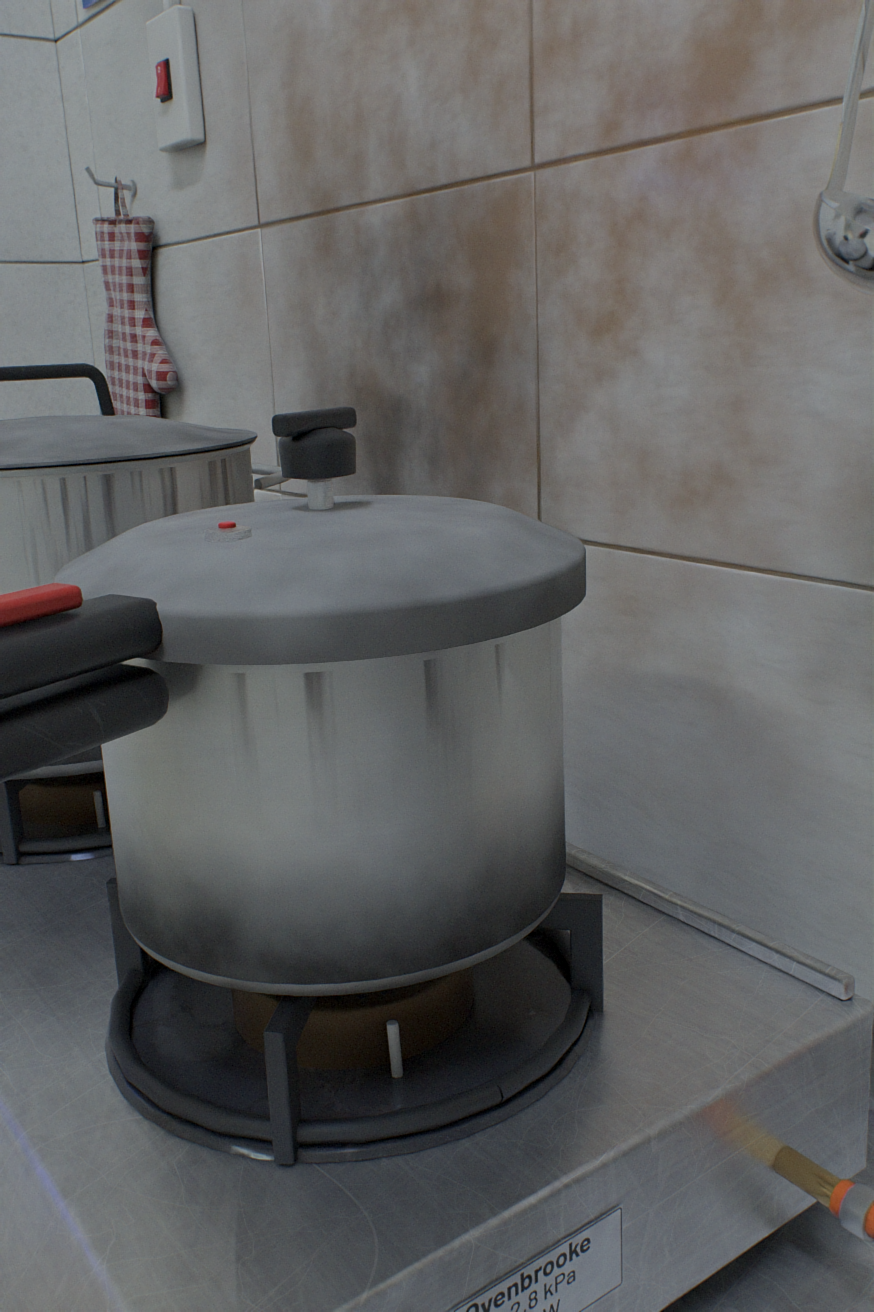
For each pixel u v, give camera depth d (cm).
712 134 68.4
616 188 75.1
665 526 77.0
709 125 68.5
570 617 86.4
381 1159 49.4
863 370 63.4
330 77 98.8
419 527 50.5
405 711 46.6
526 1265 47.0
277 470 93.2
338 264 102.8
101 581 48.3
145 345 132.9
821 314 64.8
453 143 87.4
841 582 67.1
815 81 62.7
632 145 73.4
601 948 57.9
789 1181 55.7
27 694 42.7
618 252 76.0
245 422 122.8
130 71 129.4
